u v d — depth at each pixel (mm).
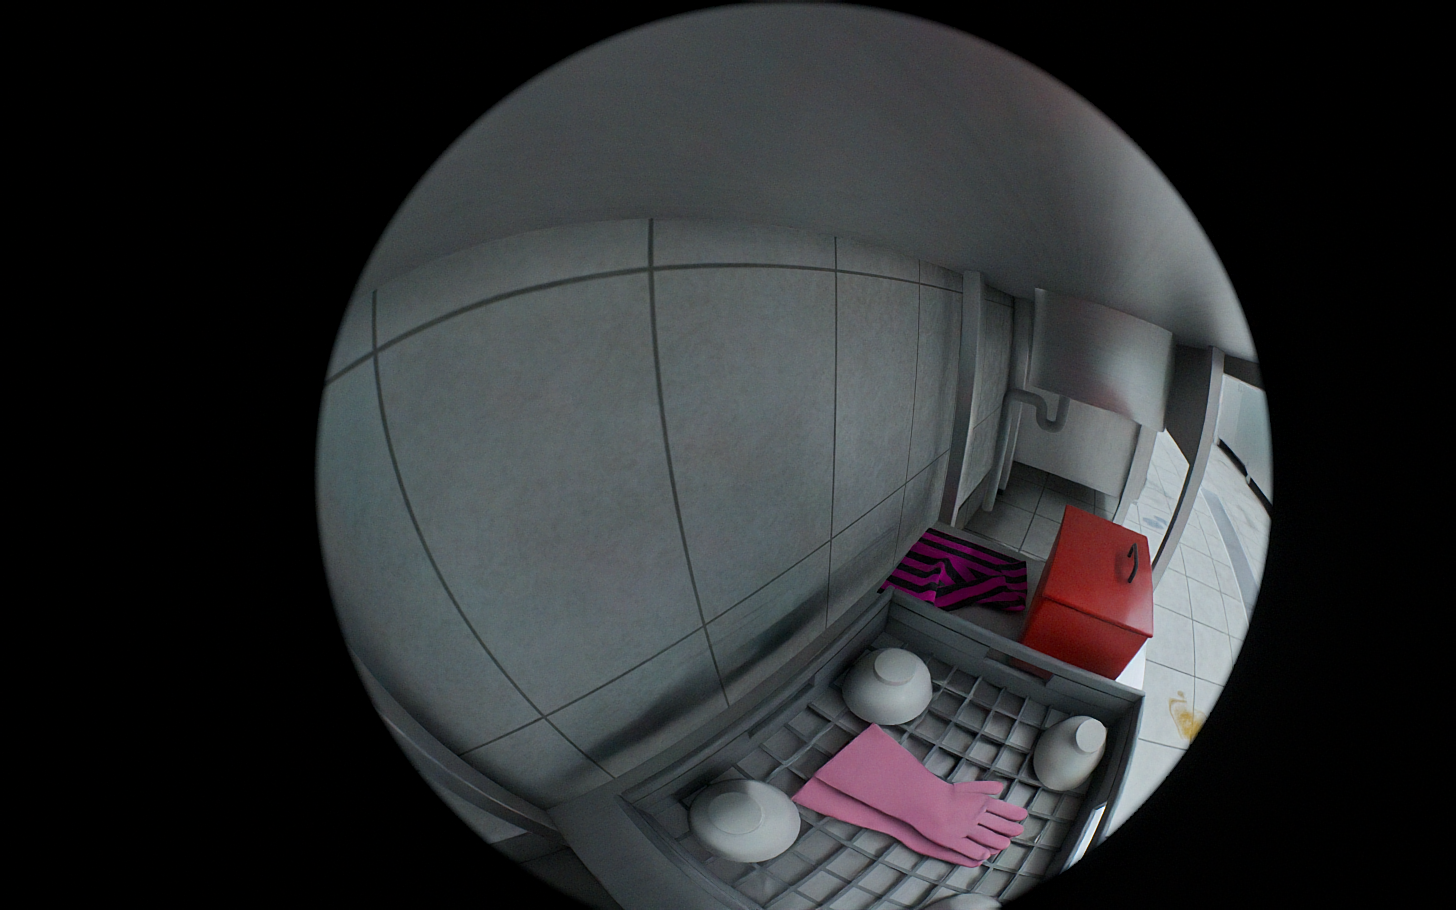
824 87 67
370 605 117
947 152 111
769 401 418
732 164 147
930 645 532
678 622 411
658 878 193
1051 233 197
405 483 152
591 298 237
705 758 323
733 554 449
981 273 614
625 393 290
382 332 103
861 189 198
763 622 540
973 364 701
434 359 152
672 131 94
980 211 201
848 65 51
